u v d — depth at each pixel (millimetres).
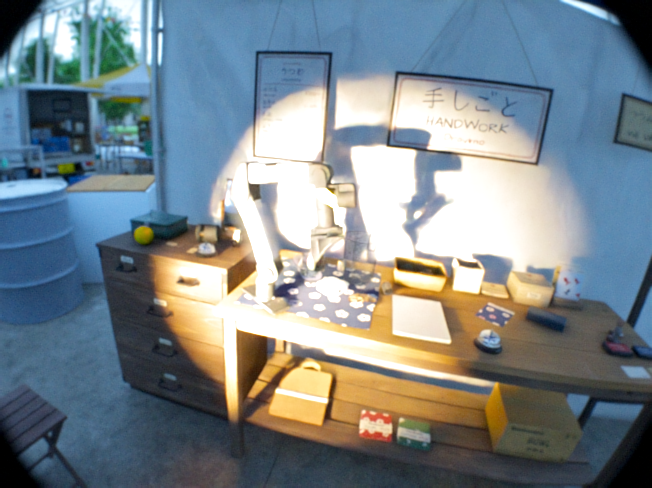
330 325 980
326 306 1085
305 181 905
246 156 1572
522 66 1208
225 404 1392
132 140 8298
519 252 1425
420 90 1260
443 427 1283
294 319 995
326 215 925
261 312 1017
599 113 1178
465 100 1232
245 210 976
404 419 1299
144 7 10298
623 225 1285
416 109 1286
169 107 1596
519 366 850
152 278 1267
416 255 1547
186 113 1582
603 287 1379
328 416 1306
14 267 1783
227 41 1444
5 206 1662
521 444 1122
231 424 1213
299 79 1352
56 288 2008
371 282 1295
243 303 1058
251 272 1397
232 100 1514
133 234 1412
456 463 1120
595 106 1173
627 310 1373
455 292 1272
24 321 1902
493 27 1186
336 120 1449
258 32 1396
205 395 1406
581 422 1324
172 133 1642
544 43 1150
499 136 1242
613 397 834
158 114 1597
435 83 1239
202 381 1381
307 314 1027
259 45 1417
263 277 1024
